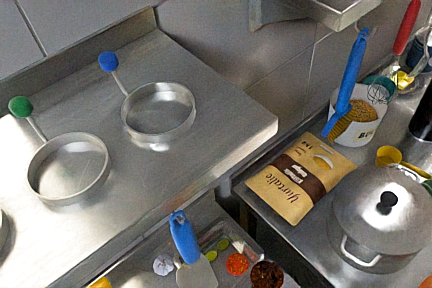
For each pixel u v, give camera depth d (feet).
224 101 1.589
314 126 3.962
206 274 2.517
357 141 3.667
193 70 1.724
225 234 3.273
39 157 1.447
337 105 2.538
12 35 1.525
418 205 2.808
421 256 3.054
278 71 3.037
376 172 3.027
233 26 2.366
